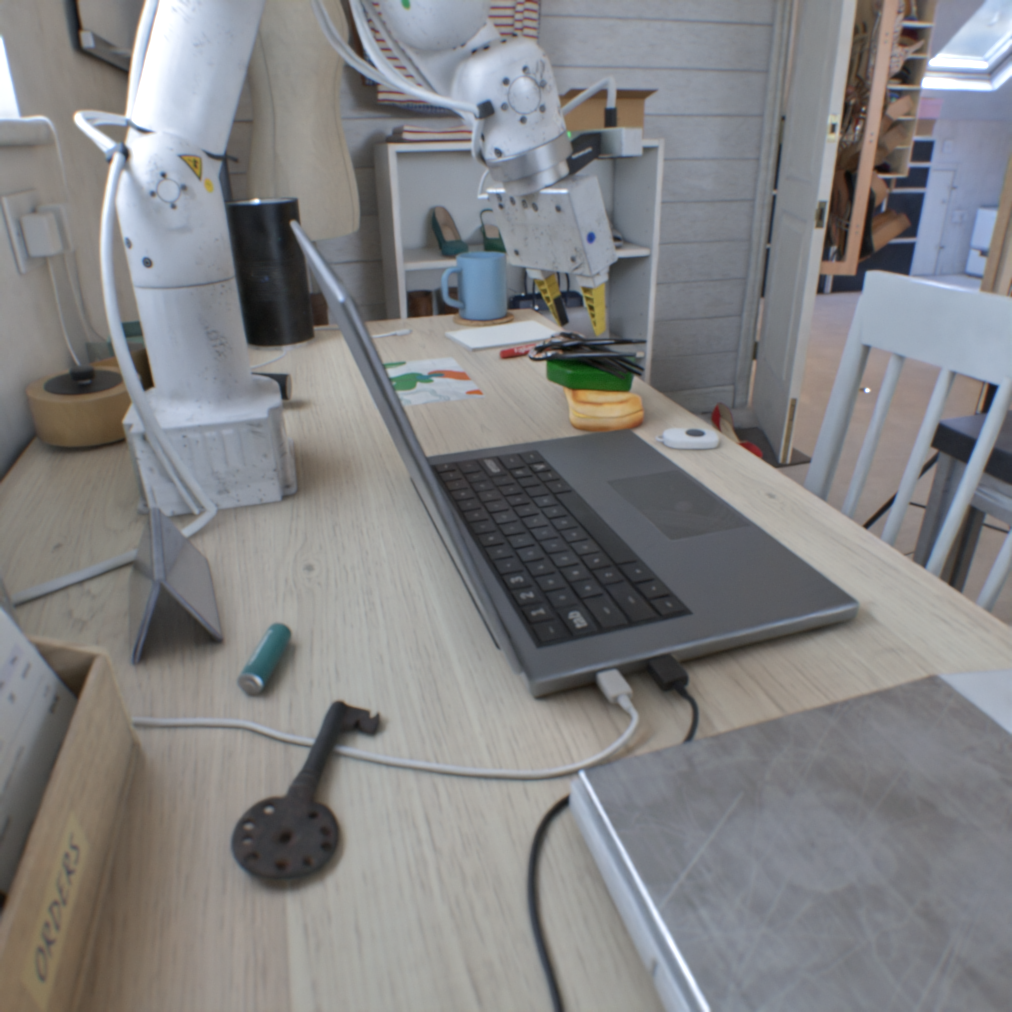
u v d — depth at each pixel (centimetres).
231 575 51.7
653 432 74.8
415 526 57.8
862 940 23.9
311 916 28.7
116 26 145.5
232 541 56.1
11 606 42.5
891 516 78.9
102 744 32.0
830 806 28.9
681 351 284.0
